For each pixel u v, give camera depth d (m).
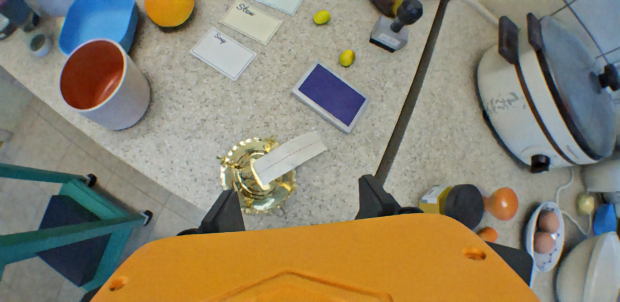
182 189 0.276
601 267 0.358
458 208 0.263
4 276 0.797
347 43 0.352
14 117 0.910
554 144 0.288
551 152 0.303
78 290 0.908
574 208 0.432
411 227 0.061
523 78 0.286
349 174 0.320
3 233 0.838
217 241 0.064
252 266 0.053
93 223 0.601
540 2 0.344
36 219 0.908
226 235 0.067
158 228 1.056
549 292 0.378
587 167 0.444
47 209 0.686
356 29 0.360
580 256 0.332
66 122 1.019
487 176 0.372
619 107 0.374
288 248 0.059
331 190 0.312
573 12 0.313
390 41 0.339
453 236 0.055
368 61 0.354
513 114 0.322
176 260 0.057
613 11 0.250
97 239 0.719
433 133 0.359
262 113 0.310
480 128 0.384
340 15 0.358
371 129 0.337
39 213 0.917
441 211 0.290
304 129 0.317
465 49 0.408
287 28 0.336
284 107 0.317
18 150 0.928
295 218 0.298
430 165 0.349
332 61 0.341
